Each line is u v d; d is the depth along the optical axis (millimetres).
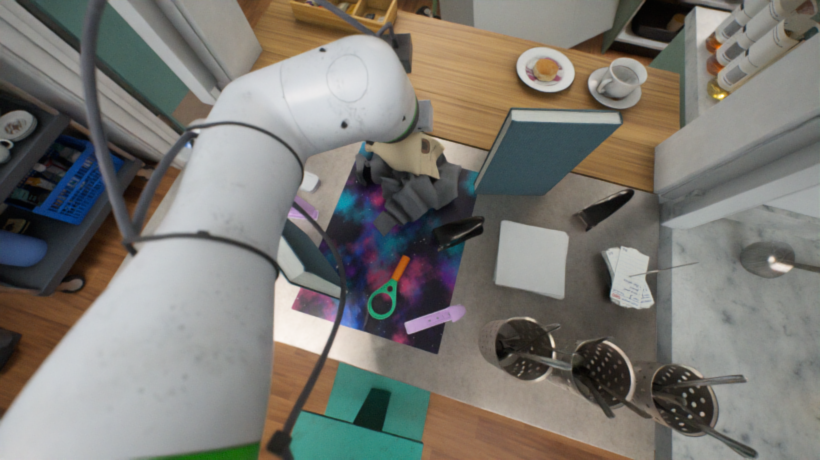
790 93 464
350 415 1306
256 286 205
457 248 645
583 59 835
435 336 585
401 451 602
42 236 1400
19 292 1229
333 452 599
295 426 612
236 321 179
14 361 1365
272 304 221
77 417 124
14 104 1228
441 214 670
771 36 663
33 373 1350
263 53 820
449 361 571
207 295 174
